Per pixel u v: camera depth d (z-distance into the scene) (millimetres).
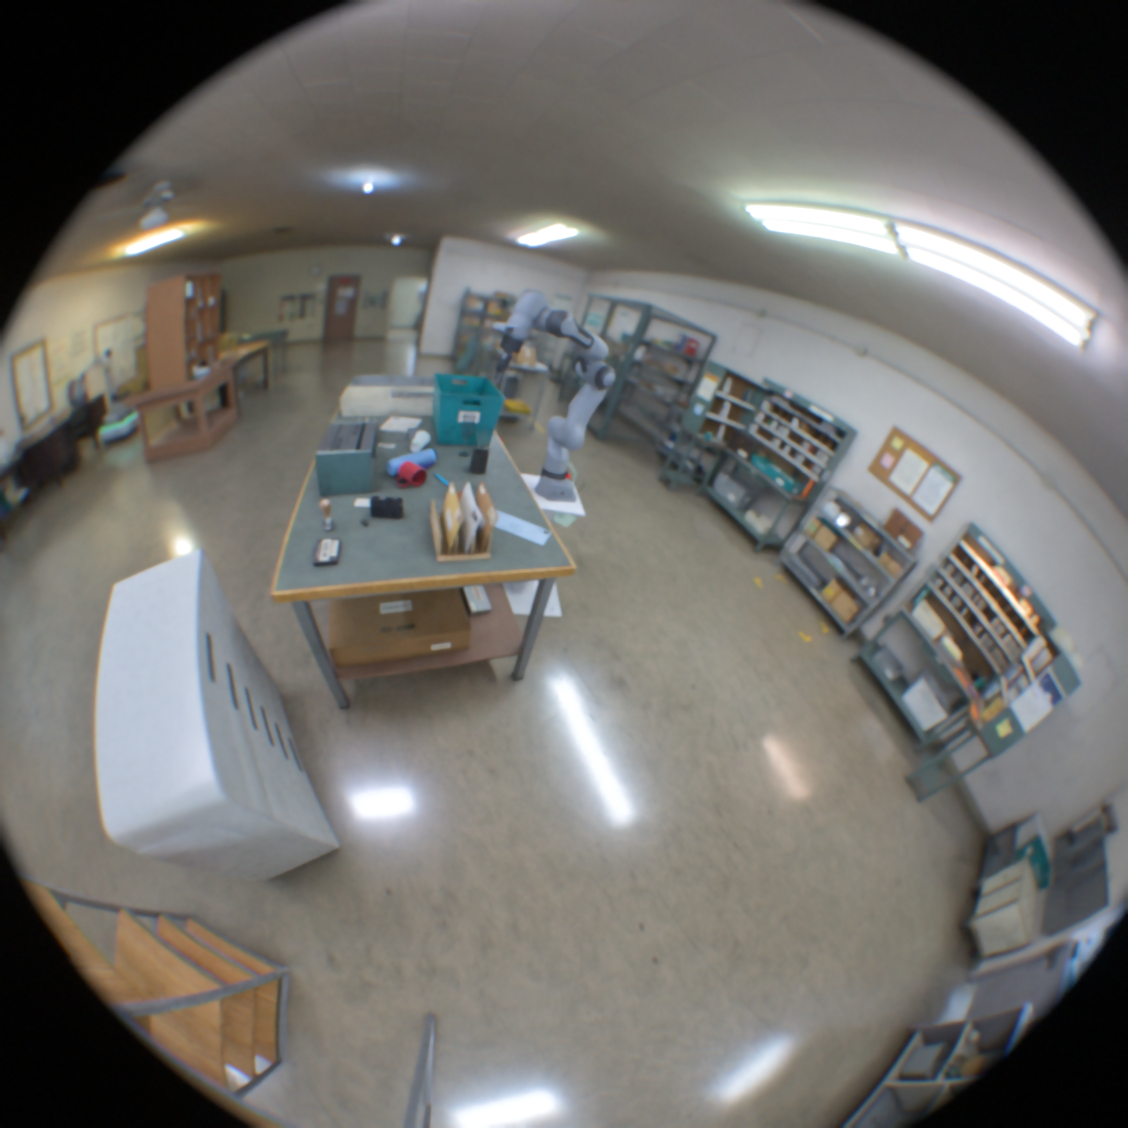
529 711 1647
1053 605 1184
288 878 727
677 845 1315
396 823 1077
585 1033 600
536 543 1283
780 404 3423
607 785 1472
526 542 1270
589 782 1462
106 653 332
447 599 1516
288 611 1549
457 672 1678
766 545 4004
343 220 3011
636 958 890
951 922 819
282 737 967
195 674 465
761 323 3527
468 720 1515
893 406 2420
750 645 2504
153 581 527
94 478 1275
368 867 906
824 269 1818
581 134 1014
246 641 973
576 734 1627
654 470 4608
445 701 1545
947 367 1752
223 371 2146
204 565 685
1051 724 1066
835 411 3031
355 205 2377
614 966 853
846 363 2739
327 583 866
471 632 1592
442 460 1553
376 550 1019
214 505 1829
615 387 4358
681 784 1559
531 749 1506
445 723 1467
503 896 997
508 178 1891
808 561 3602
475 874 1033
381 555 1011
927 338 1668
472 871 1039
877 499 2816
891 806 1648
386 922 774
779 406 3601
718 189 1337
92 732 482
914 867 1255
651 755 1645
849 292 1953
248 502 1985
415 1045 410
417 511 1220
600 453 4469
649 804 1446
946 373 1786
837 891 1167
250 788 493
